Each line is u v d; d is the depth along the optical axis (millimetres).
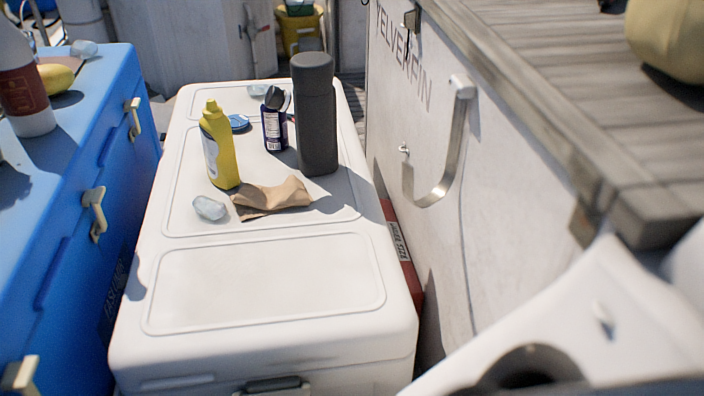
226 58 2323
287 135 1199
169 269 898
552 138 502
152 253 931
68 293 835
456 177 845
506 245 672
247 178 1123
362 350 804
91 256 945
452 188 870
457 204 852
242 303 836
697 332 357
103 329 970
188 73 2338
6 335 638
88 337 899
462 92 721
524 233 617
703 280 360
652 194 406
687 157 450
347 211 1030
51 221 786
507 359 489
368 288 863
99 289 969
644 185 418
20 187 822
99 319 955
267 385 803
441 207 942
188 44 2260
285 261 915
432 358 1105
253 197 1025
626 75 592
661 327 363
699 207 392
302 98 1018
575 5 809
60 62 1221
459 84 725
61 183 841
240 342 776
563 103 534
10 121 928
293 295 850
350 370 831
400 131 1212
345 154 1198
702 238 366
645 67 612
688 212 387
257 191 1052
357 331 795
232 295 850
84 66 1217
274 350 777
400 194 1273
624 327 392
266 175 1132
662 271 399
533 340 477
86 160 947
